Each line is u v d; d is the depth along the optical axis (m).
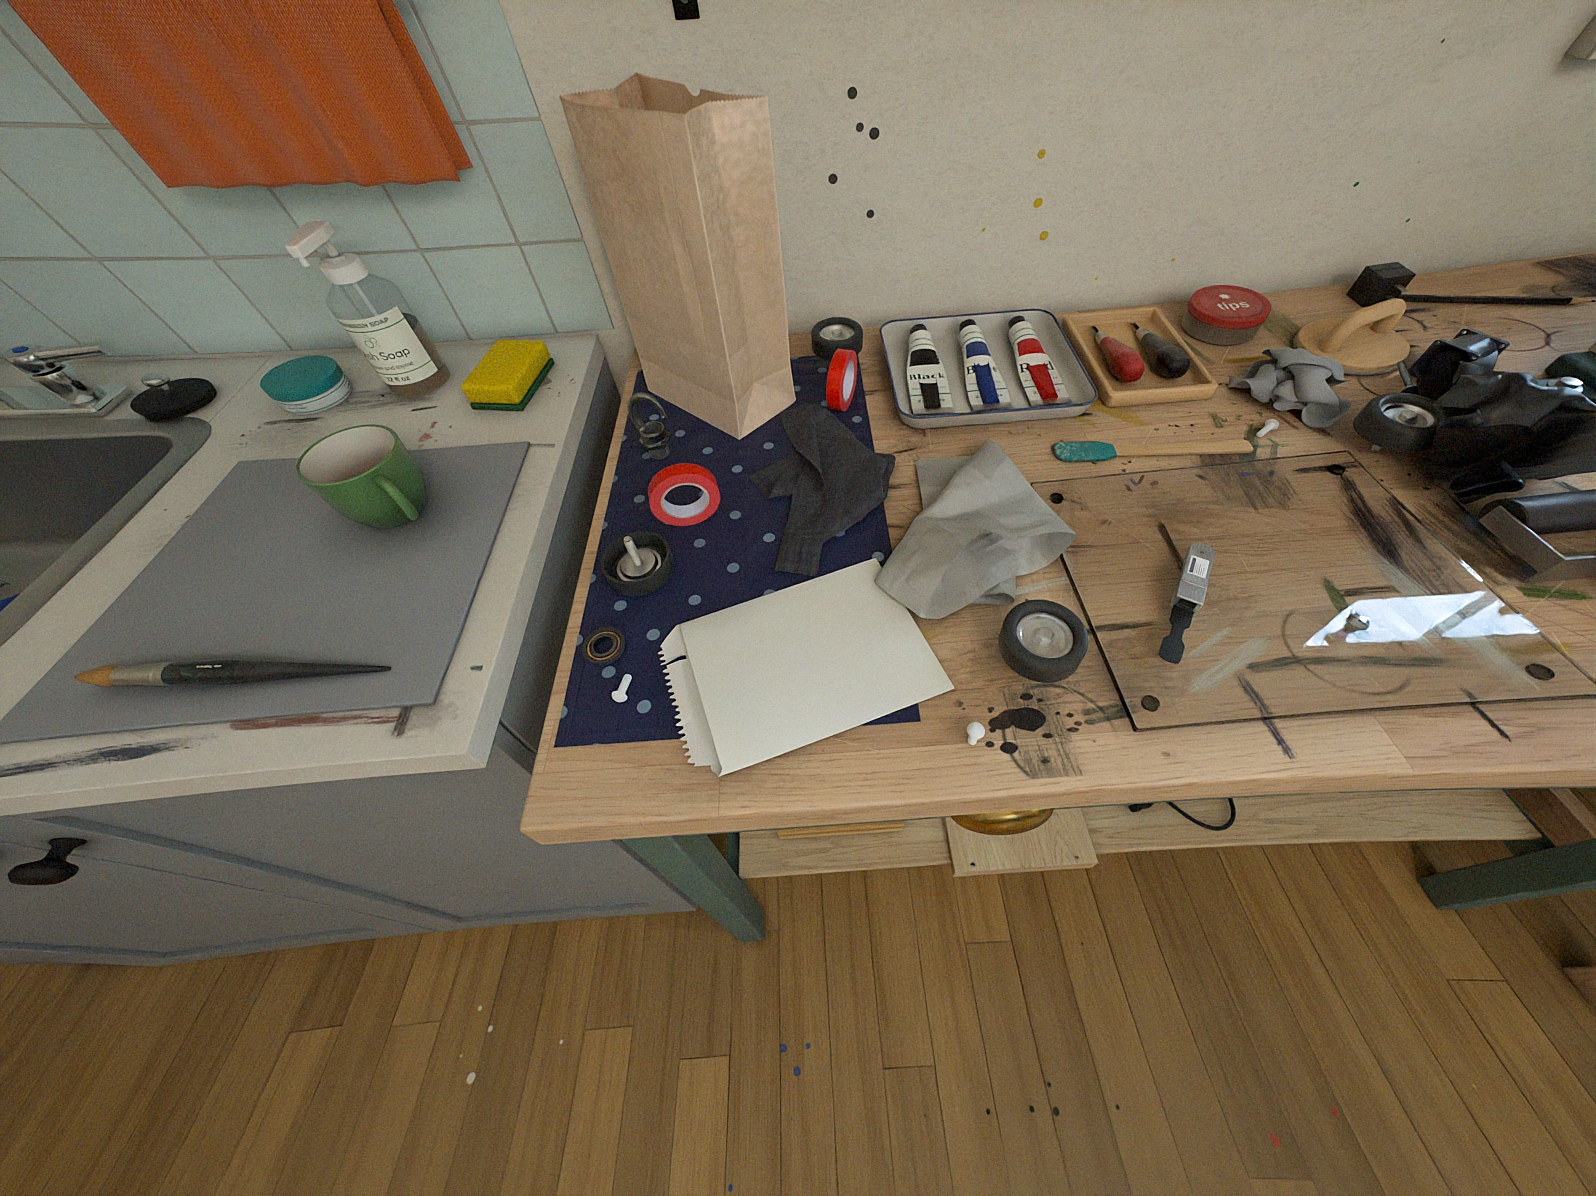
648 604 0.525
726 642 0.485
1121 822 0.971
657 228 0.529
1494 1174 0.907
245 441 0.669
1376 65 0.619
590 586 0.541
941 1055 0.992
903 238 0.709
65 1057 1.085
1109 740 0.428
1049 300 0.778
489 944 1.127
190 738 0.450
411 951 1.130
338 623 0.501
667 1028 1.033
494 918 1.014
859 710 0.449
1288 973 1.039
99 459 0.707
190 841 0.619
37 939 0.867
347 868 0.741
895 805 0.412
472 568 0.530
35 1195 0.988
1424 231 0.746
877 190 0.668
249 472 0.628
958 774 0.420
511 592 0.517
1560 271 0.749
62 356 0.666
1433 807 0.966
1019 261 0.737
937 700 0.455
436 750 0.432
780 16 0.555
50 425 0.694
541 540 0.572
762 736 0.436
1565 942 1.061
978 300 0.773
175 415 0.697
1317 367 0.610
